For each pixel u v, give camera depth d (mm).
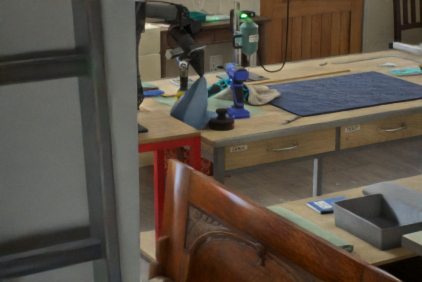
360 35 7561
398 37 7527
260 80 4631
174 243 3051
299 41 7304
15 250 1532
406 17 7574
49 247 1478
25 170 1510
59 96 1510
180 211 3015
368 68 4893
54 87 1502
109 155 1466
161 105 4217
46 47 1481
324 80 4619
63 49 1495
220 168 3815
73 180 1554
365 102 4229
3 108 1470
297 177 6116
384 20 7638
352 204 4831
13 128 1485
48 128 1513
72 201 1561
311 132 3997
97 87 1443
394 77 4672
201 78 3887
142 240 4617
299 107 4152
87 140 1487
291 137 3953
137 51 3714
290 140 3954
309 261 2476
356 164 6361
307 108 4136
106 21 1520
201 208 2910
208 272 2902
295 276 2523
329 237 4512
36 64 1414
